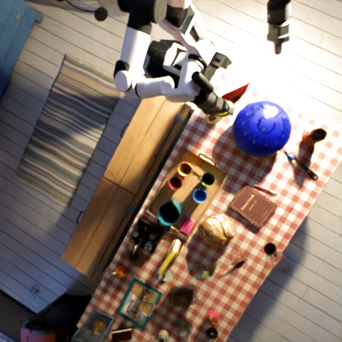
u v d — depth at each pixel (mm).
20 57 2249
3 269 2357
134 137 1629
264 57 1902
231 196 1245
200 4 1968
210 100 789
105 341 1388
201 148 1262
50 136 2219
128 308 1347
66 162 2201
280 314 1948
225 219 1196
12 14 1935
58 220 2242
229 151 1240
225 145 1242
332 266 1872
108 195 1673
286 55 1875
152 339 1341
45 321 1804
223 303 1270
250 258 1240
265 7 1888
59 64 2187
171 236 1303
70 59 2157
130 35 769
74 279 2236
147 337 1345
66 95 2179
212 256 1271
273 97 1197
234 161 1237
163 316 1326
